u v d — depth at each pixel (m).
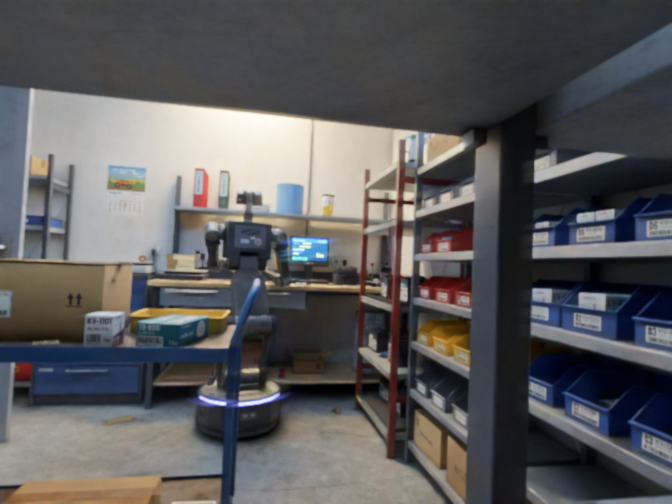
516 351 0.305
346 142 3.870
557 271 1.694
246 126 3.695
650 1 0.164
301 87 0.258
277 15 0.184
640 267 1.326
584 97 0.272
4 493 1.447
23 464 2.037
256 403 2.411
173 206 3.556
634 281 1.345
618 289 1.224
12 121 2.297
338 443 2.437
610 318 1.025
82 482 1.344
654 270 1.279
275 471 2.076
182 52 0.221
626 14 0.173
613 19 0.177
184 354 1.132
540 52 0.205
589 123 0.297
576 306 1.124
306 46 0.209
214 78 0.251
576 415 1.118
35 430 2.435
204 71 0.242
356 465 2.176
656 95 0.248
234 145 3.670
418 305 2.274
